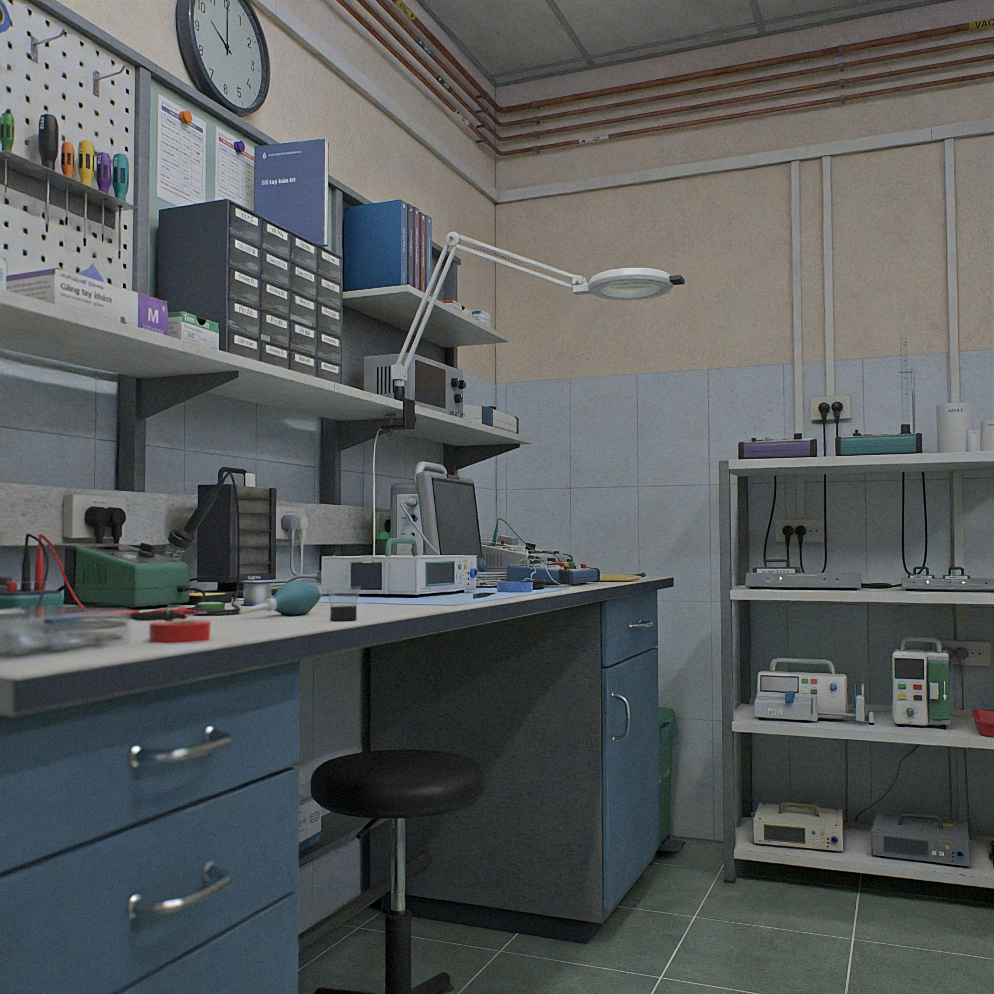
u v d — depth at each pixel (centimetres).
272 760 116.3
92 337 152.2
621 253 354.5
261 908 113.8
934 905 273.2
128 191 190.2
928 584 284.1
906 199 319.1
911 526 314.3
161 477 202.3
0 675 78.1
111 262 185.9
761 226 336.2
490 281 368.4
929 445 313.3
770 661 329.0
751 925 259.3
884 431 318.6
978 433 280.6
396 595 190.9
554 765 251.5
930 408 313.7
